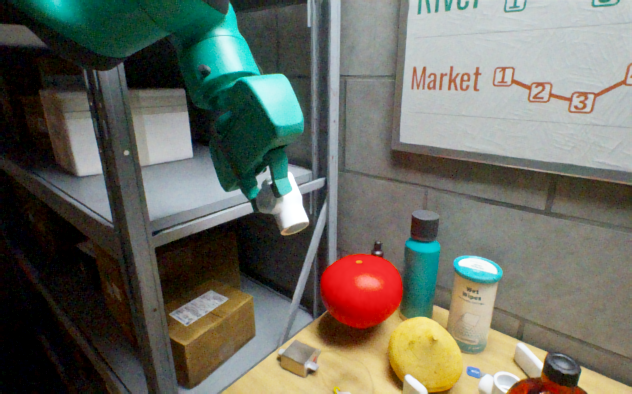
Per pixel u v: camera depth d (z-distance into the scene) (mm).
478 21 597
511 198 645
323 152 885
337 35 766
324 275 673
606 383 592
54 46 328
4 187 1672
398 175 786
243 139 388
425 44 663
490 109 618
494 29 584
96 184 788
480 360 639
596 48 508
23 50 1624
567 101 545
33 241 1513
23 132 1247
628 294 566
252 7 883
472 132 647
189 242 1002
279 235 1119
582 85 528
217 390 799
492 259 695
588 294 602
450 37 632
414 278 695
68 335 1448
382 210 837
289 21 880
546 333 663
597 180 556
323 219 884
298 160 980
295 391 575
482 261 656
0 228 1692
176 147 992
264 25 939
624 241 553
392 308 627
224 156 447
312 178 890
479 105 628
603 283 584
